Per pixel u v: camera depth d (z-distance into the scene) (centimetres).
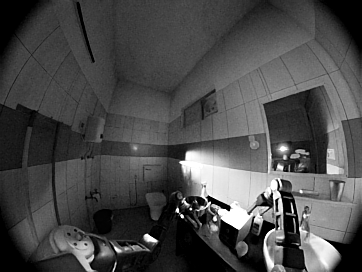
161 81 187.5
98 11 31.2
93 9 25.8
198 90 128.1
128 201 147.3
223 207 68.3
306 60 22.5
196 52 115.4
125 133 165.7
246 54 60.1
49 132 32.0
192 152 125.9
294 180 30.8
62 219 31.9
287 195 18.2
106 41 67.9
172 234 95.7
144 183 171.6
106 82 113.2
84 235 8.2
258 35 45.9
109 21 52.0
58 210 31.2
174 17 65.3
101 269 6.0
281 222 14.5
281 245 9.8
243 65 64.4
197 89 130.6
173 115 206.8
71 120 54.1
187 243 61.7
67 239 5.4
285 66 34.7
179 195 49.2
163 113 219.0
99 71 82.1
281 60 35.9
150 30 79.6
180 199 47.8
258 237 31.1
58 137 40.6
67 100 44.7
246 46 58.5
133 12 53.9
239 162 65.7
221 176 79.1
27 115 15.9
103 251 8.9
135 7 49.0
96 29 42.8
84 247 6.5
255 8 38.3
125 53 108.9
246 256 22.4
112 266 7.9
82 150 76.6
